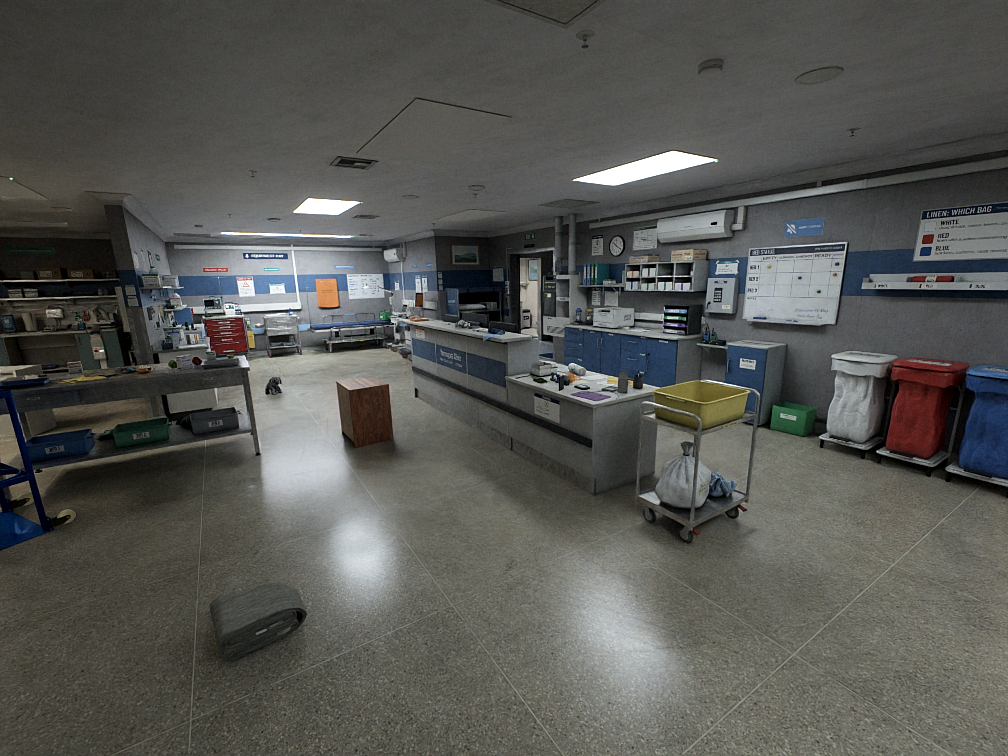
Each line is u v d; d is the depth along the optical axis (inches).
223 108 99.03
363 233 367.38
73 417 226.42
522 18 67.04
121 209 191.34
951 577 95.57
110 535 118.56
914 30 72.77
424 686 72.63
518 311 367.55
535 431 153.77
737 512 118.55
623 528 116.71
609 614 87.20
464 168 157.64
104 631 85.64
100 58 76.16
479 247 376.25
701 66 82.40
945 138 133.69
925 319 151.29
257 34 69.83
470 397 192.20
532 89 92.49
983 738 62.77
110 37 69.79
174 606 91.89
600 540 111.63
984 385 128.19
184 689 73.01
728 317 209.76
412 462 161.72
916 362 142.95
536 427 152.92
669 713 67.30
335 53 76.16
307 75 84.06
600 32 71.36
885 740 62.78
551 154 141.98
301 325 420.61
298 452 173.52
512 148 134.46
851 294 167.93
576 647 79.62
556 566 101.98
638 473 117.40
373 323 427.54
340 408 188.13
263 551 110.05
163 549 111.78
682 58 80.55
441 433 191.43
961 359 145.24
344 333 443.82
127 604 92.76
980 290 139.48
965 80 92.61
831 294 172.84
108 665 77.94
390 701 70.17
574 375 157.94
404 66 81.33
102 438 159.98
